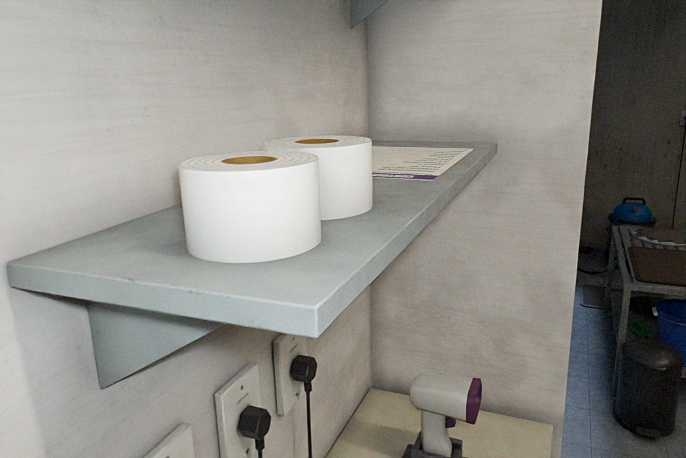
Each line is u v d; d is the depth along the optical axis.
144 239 0.442
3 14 0.386
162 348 0.442
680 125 4.560
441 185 0.620
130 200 0.509
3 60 0.388
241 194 0.366
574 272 1.003
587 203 4.987
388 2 1.007
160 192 0.545
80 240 0.444
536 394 1.092
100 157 0.473
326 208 0.483
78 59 0.445
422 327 1.151
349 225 0.466
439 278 1.108
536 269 1.028
